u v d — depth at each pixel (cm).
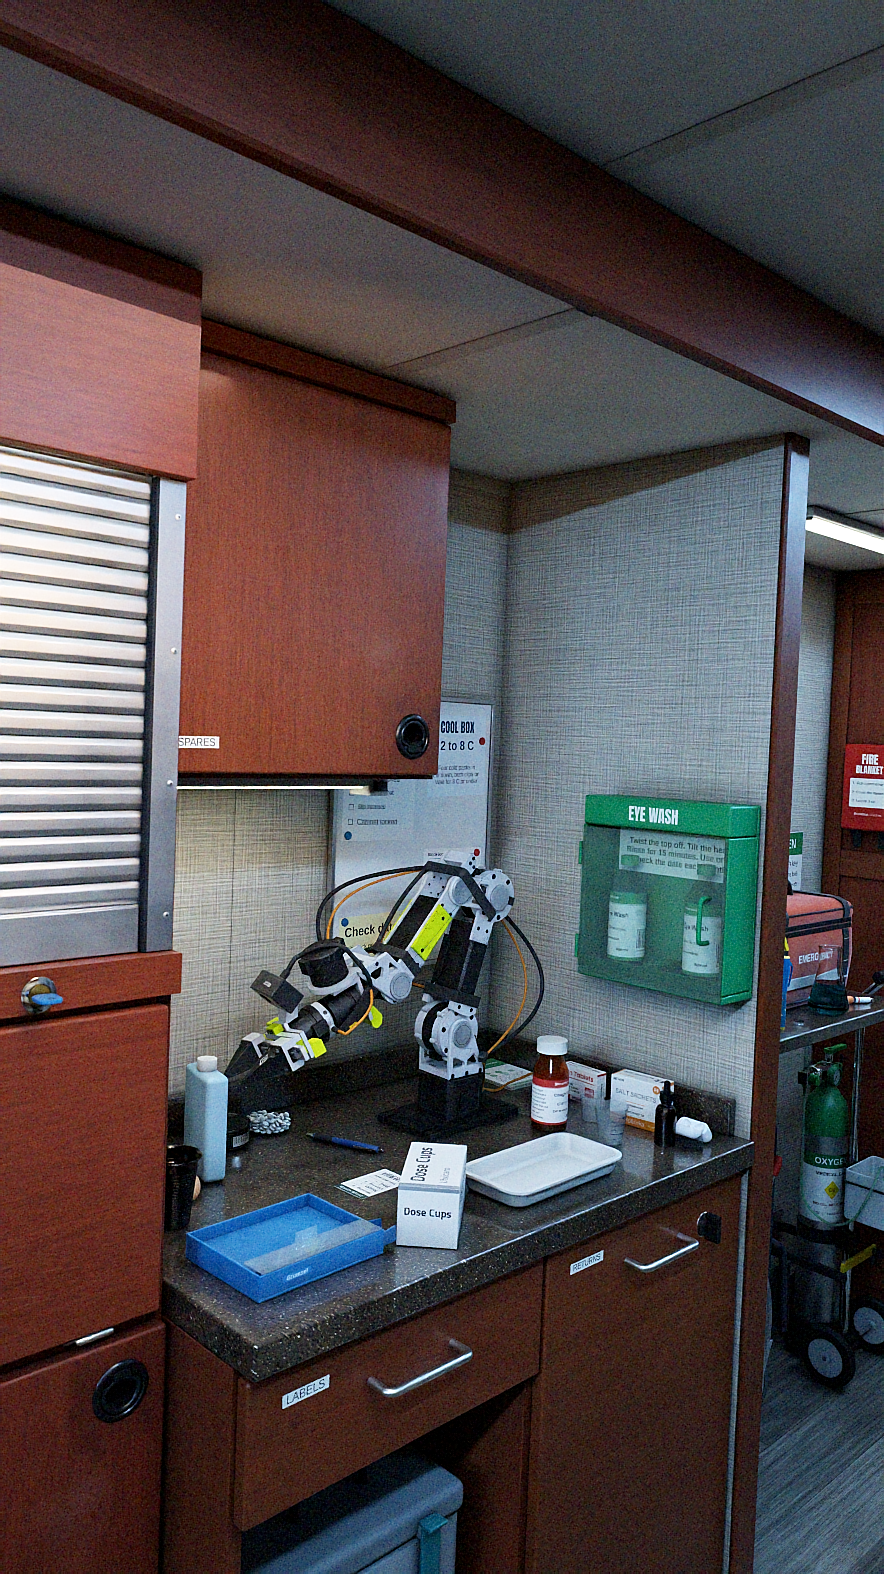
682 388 157.5
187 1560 123.6
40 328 109.7
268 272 123.3
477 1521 156.4
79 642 117.6
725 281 145.2
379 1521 140.4
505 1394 152.6
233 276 124.8
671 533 192.7
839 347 166.3
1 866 113.3
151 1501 125.4
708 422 173.4
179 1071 175.8
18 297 108.1
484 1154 170.1
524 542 217.0
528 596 216.2
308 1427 122.3
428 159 109.5
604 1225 154.1
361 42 103.2
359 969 168.5
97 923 119.9
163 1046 123.3
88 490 117.5
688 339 140.4
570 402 166.0
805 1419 260.7
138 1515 124.3
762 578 180.2
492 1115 184.7
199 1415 122.0
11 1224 112.6
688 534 190.3
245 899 182.4
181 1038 175.7
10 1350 113.2
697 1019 188.7
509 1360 144.6
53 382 110.9
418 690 162.6
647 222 133.5
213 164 100.2
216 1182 155.7
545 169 120.9
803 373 159.7
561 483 210.4
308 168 100.2
